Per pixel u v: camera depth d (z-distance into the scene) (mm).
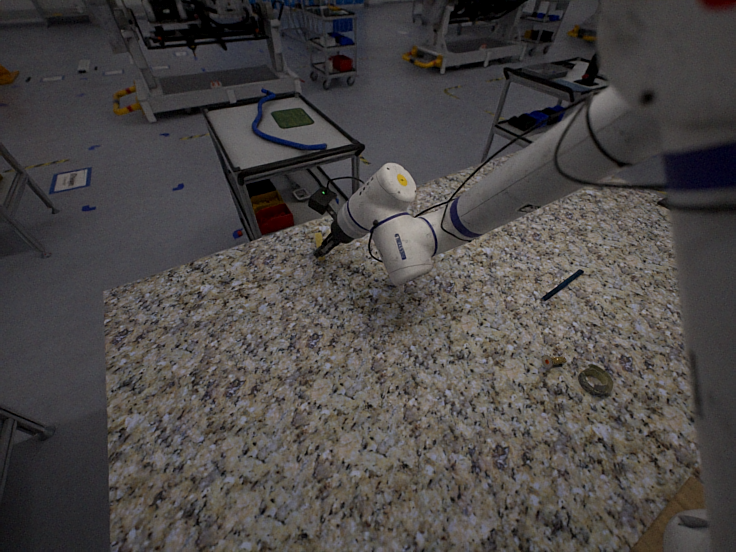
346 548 510
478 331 797
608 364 737
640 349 765
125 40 3331
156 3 3227
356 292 883
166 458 597
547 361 730
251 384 697
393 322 814
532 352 757
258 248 1006
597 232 1075
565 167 413
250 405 666
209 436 624
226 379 705
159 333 786
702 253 203
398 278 664
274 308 842
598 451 611
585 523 535
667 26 168
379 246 686
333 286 897
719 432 229
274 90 4159
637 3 175
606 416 656
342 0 10101
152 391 685
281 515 539
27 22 7691
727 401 215
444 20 4902
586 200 1209
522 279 922
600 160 380
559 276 931
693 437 630
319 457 599
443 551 509
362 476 579
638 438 628
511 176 492
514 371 723
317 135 1462
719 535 260
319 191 789
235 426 637
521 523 534
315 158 1225
